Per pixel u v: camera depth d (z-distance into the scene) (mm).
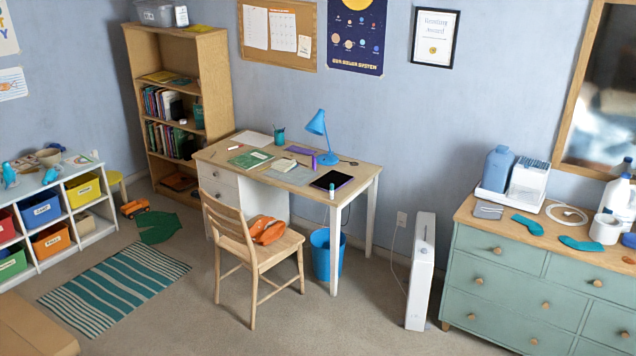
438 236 3103
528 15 2282
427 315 2931
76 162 3408
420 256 2580
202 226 3784
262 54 3286
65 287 3117
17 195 2983
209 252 3482
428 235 2758
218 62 3387
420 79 2727
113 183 3821
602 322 2209
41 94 3483
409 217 3171
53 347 2544
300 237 2878
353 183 2893
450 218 2996
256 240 2790
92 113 3878
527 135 2519
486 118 2605
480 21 2416
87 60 3718
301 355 2649
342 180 2899
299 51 3100
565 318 2308
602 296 2158
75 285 3136
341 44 2920
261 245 2802
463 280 2555
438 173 2912
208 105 3418
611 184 2262
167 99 3684
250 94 3520
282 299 3048
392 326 2848
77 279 3189
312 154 3258
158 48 3838
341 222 3537
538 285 2317
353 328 2832
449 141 2784
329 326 2845
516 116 2510
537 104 2426
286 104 3365
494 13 2363
